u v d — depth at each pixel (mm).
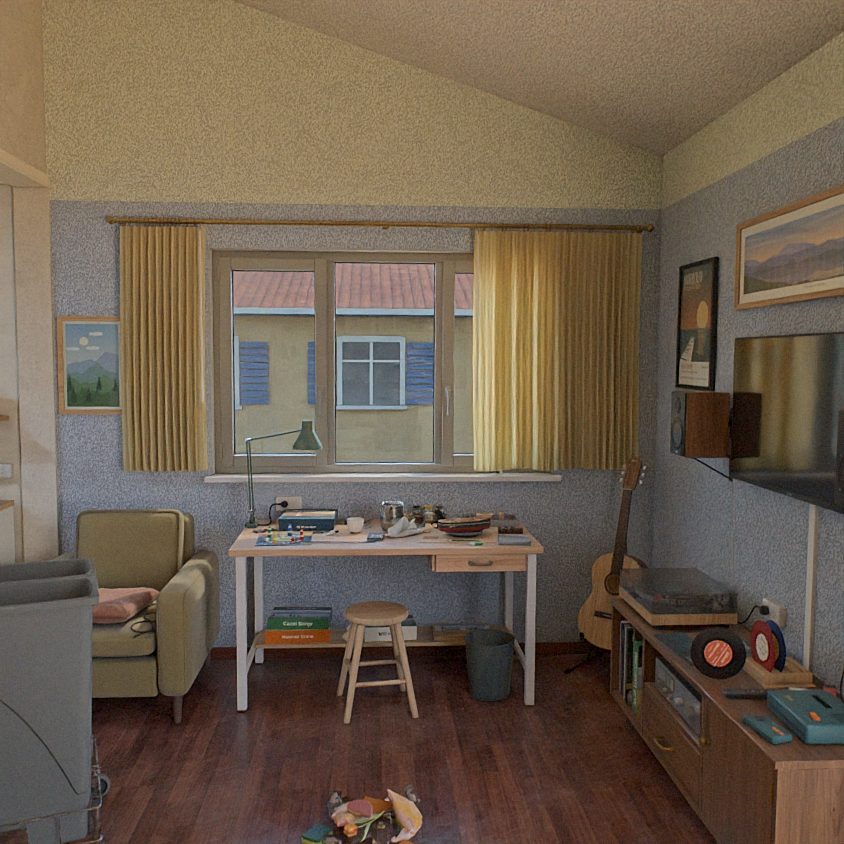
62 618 2476
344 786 3119
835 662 2752
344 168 4283
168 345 4256
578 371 4392
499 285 4326
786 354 2920
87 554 4044
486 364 4362
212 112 4223
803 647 2951
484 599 4496
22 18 3908
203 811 2942
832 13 2628
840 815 2197
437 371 4466
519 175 4337
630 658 3540
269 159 4257
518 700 3915
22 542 4332
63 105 4179
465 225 4278
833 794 2192
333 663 4379
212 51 4202
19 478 4307
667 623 3224
